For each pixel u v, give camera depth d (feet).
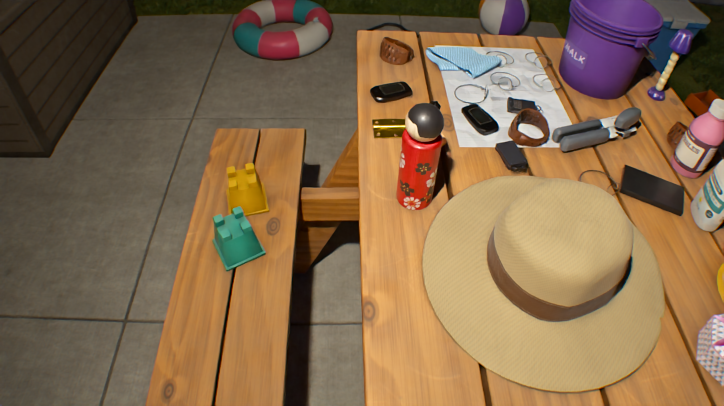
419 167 2.177
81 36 6.368
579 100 3.182
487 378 1.796
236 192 3.364
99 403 3.659
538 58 3.533
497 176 2.599
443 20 8.899
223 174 3.786
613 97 3.213
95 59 6.803
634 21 3.230
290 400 3.874
